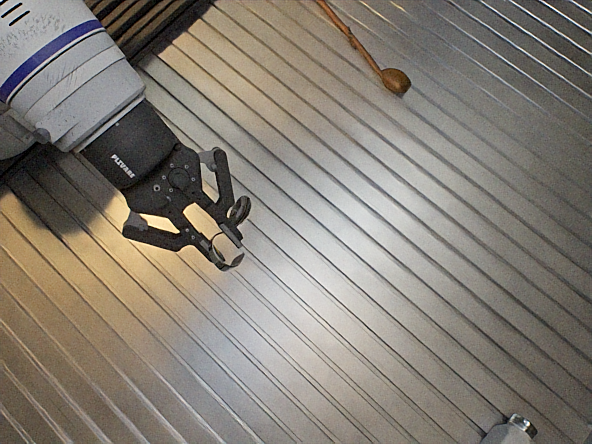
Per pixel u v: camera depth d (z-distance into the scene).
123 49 0.763
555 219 0.717
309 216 0.732
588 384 0.645
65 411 0.648
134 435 0.638
